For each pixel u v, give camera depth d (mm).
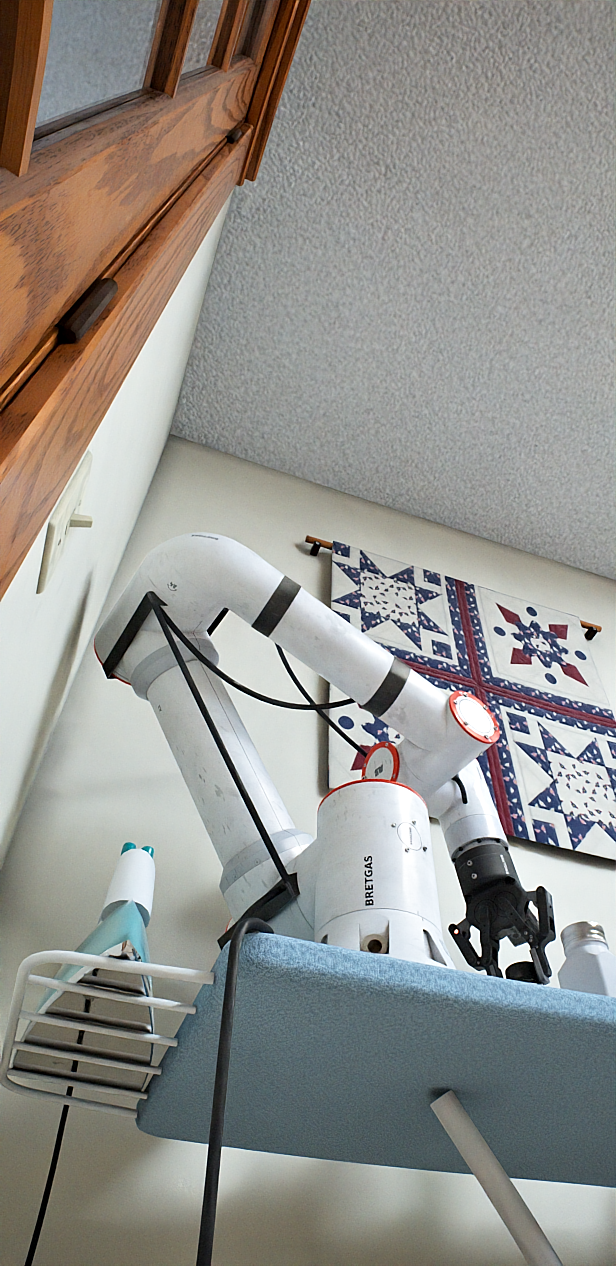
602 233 1604
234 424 1869
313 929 752
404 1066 609
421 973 552
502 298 1688
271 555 1644
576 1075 625
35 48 258
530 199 1566
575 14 1365
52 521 557
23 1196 700
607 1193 887
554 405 1836
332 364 1778
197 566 925
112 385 539
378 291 1680
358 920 663
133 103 468
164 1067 632
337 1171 811
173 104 550
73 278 409
